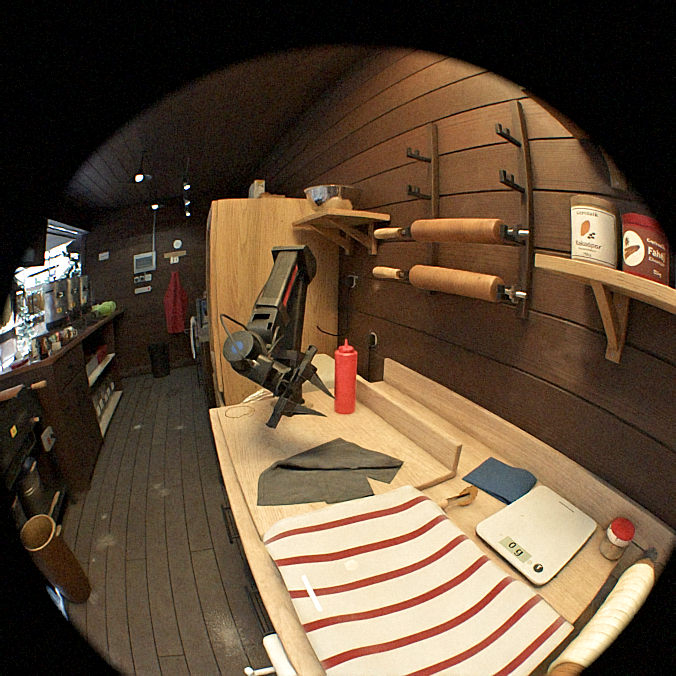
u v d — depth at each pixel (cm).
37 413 115.6
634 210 29.1
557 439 57.3
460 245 72.3
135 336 355.1
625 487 41.6
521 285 57.0
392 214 93.7
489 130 50.2
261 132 165.7
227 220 105.2
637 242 23.1
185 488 184.0
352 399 84.4
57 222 162.1
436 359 90.0
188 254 350.0
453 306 79.9
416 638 27.6
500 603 29.6
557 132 35.2
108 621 83.7
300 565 35.7
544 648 21.5
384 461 63.3
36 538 78.2
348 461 63.4
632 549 30.4
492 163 54.3
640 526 35.9
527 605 27.7
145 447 221.8
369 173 98.9
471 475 63.5
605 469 46.3
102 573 107.9
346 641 26.0
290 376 61.3
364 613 30.9
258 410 86.0
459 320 79.0
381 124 84.0
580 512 47.6
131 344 355.8
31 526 76.8
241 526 49.6
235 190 338.9
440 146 66.0
